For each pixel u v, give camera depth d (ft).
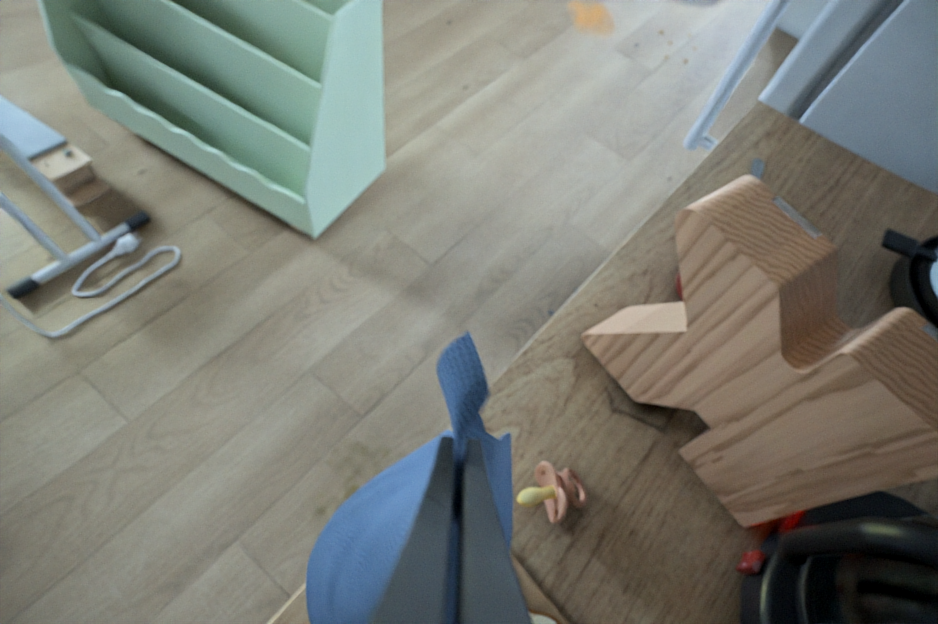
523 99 6.702
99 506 4.085
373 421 4.609
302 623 1.289
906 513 1.440
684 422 1.642
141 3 4.807
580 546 1.441
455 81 6.705
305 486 4.308
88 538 3.984
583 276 5.576
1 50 5.997
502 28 7.287
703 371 1.347
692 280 1.237
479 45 7.070
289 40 4.563
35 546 3.937
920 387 0.999
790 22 7.831
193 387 4.572
